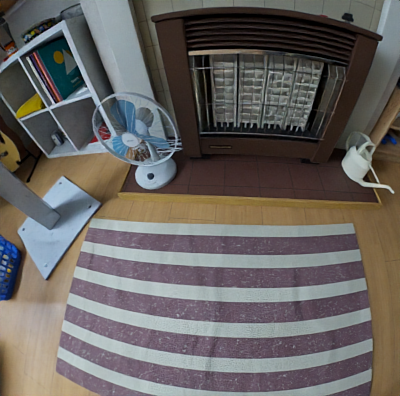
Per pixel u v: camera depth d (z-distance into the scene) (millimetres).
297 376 363
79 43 522
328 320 446
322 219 661
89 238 726
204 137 730
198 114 655
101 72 712
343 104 474
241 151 759
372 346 344
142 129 627
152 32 521
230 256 629
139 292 585
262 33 366
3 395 261
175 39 406
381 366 289
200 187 764
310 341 422
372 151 595
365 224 612
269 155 753
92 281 617
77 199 855
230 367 419
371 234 582
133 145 602
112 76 697
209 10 326
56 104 757
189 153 804
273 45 391
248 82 553
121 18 443
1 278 580
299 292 521
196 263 628
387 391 217
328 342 404
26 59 531
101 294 586
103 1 377
